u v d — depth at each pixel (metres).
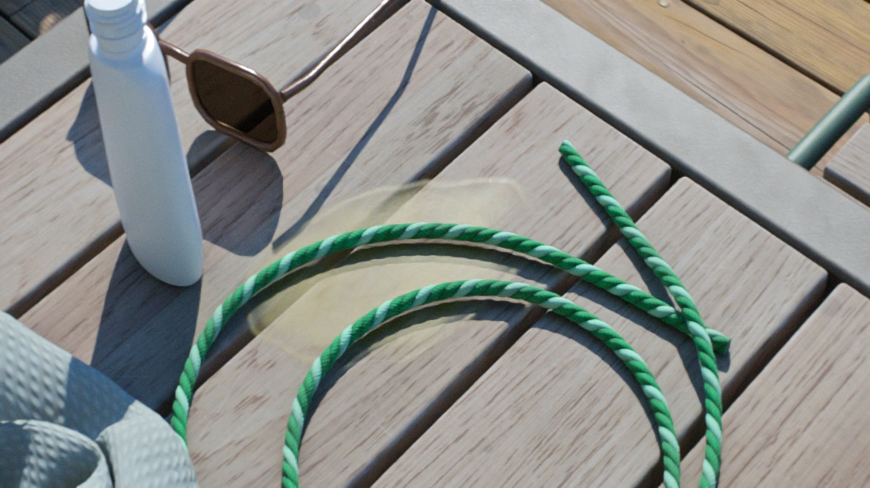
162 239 0.742
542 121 0.817
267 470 0.698
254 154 0.814
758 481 0.681
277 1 0.884
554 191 0.788
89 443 0.632
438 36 0.860
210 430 0.712
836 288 0.743
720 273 0.751
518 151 0.805
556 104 0.824
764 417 0.700
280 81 0.845
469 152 0.807
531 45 0.850
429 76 0.842
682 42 1.976
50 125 0.835
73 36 0.874
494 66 0.844
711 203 0.777
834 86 1.916
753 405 0.705
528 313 0.746
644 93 0.824
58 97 0.852
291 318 0.748
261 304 0.754
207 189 0.801
